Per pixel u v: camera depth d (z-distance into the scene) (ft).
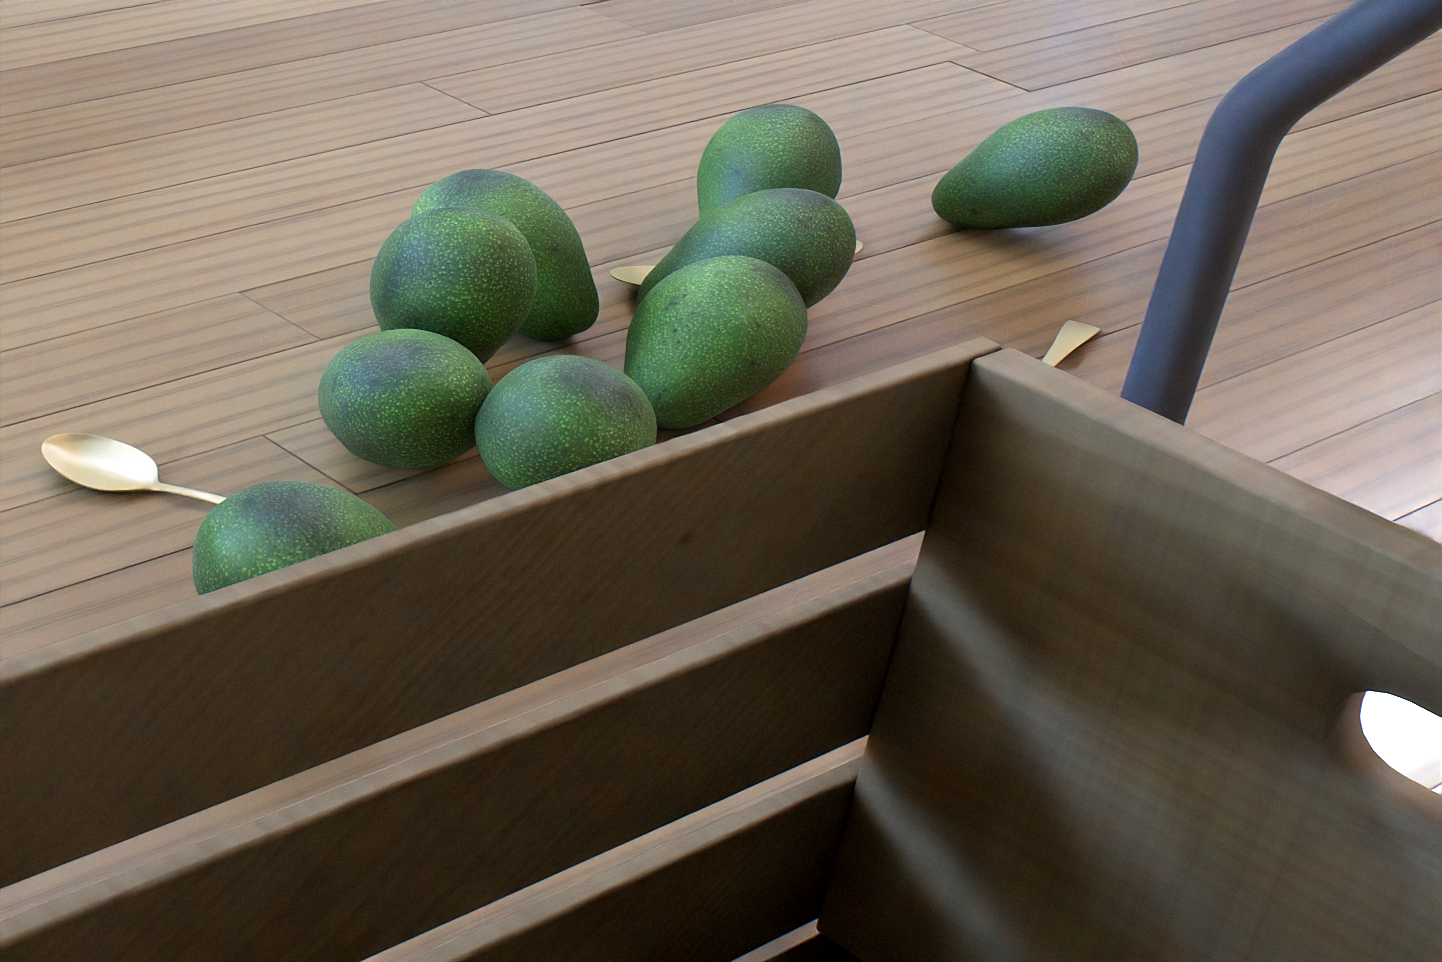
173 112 4.430
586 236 4.080
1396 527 1.960
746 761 2.285
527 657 1.992
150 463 3.290
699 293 3.498
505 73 4.717
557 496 1.917
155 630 1.716
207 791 1.830
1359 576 1.949
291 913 1.970
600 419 3.097
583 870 2.634
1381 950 2.033
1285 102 2.920
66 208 4.034
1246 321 3.966
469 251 3.390
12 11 4.830
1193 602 2.073
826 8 5.186
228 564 2.789
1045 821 2.262
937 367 2.158
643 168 4.353
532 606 1.962
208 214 4.052
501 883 2.135
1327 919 2.064
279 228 4.024
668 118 4.571
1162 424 2.088
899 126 4.617
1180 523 2.060
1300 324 3.970
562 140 4.441
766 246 3.655
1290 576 1.996
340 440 3.287
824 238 3.666
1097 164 4.057
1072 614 2.171
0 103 4.411
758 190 3.968
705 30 5.012
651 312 3.517
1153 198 4.393
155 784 1.790
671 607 2.083
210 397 3.502
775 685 2.249
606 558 1.991
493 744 2.034
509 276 3.404
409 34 4.871
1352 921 2.046
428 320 3.411
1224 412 3.679
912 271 4.046
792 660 2.246
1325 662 1.995
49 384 3.502
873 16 5.162
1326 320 3.990
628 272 3.920
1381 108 4.885
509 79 4.690
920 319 3.887
